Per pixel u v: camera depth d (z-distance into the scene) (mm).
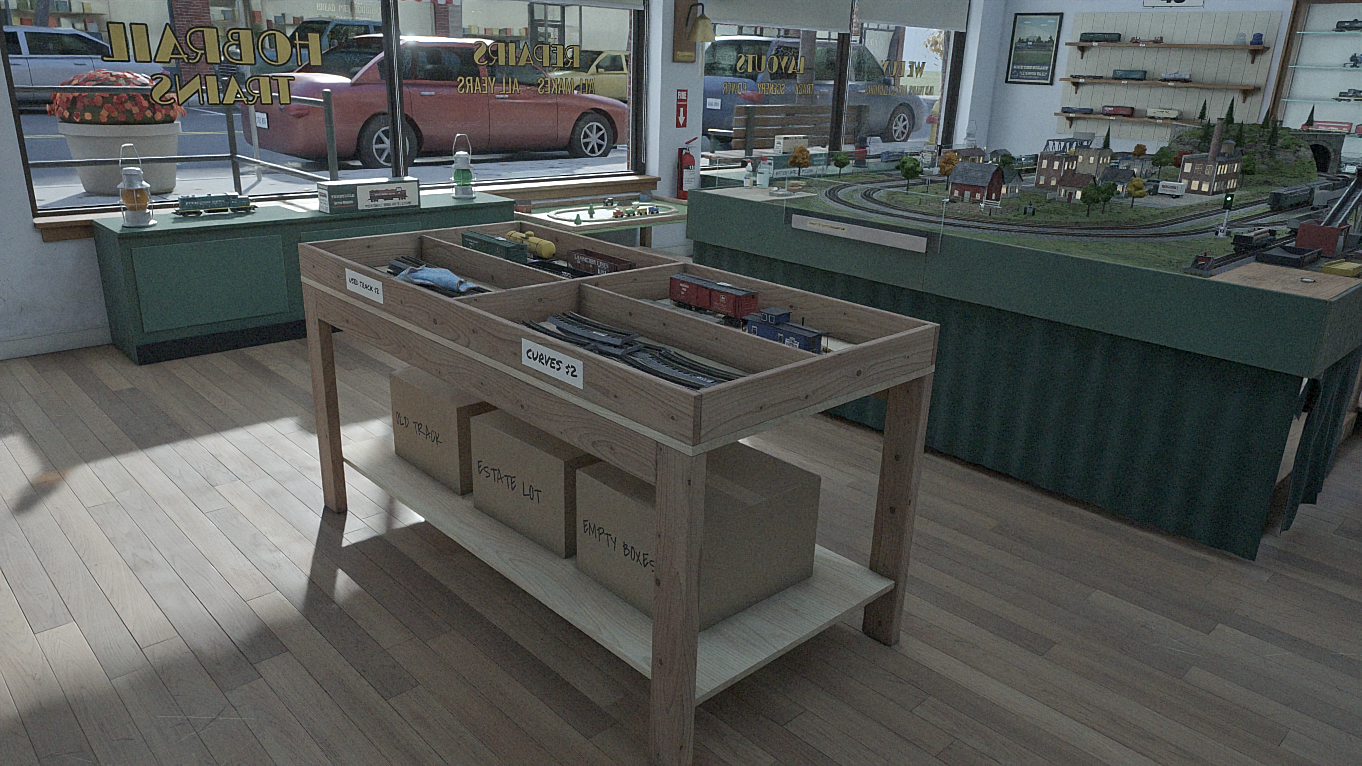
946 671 2209
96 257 4221
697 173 6656
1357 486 3320
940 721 2039
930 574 2631
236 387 3848
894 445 2162
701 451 1606
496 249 2755
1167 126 8032
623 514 2052
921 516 2971
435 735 1938
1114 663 2264
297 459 3203
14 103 3976
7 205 3945
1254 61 7475
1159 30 7925
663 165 6415
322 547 2648
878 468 3315
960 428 3320
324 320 2605
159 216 4259
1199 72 7772
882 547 2249
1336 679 2236
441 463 2629
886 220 3480
